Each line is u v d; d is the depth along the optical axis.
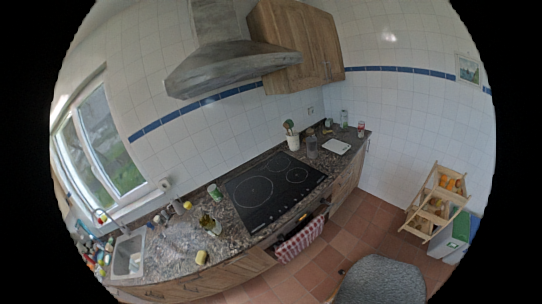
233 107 0.885
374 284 0.246
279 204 0.656
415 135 0.658
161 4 0.316
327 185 0.698
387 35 0.515
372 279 0.282
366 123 1.085
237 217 0.630
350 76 1.012
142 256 0.301
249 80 0.893
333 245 0.933
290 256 0.601
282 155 1.094
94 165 0.314
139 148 0.555
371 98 0.933
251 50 0.443
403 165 0.830
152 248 0.388
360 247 0.792
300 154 1.051
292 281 0.701
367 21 0.571
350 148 0.932
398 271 0.224
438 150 0.462
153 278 0.201
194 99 0.716
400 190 0.898
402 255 0.456
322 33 0.754
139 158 0.563
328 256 0.845
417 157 0.676
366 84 0.914
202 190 0.873
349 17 0.667
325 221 0.944
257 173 0.953
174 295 0.287
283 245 0.557
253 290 0.649
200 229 0.568
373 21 0.531
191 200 0.804
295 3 0.550
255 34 0.723
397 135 0.825
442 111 0.367
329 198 0.789
